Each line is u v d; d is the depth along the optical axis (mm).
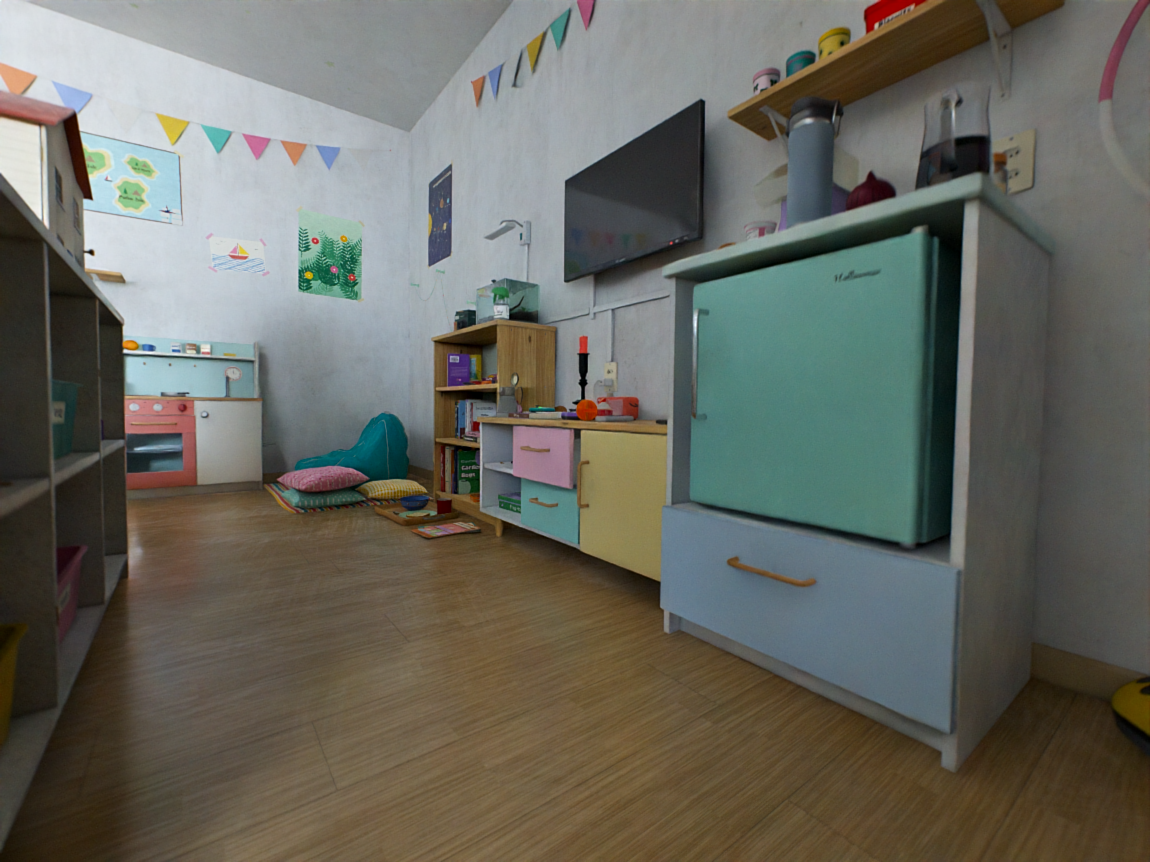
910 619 783
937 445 840
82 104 2836
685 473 1225
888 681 810
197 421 2946
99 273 2761
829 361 895
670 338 1193
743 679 1011
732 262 1059
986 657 830
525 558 1803
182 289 3145
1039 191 1020
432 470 3667
